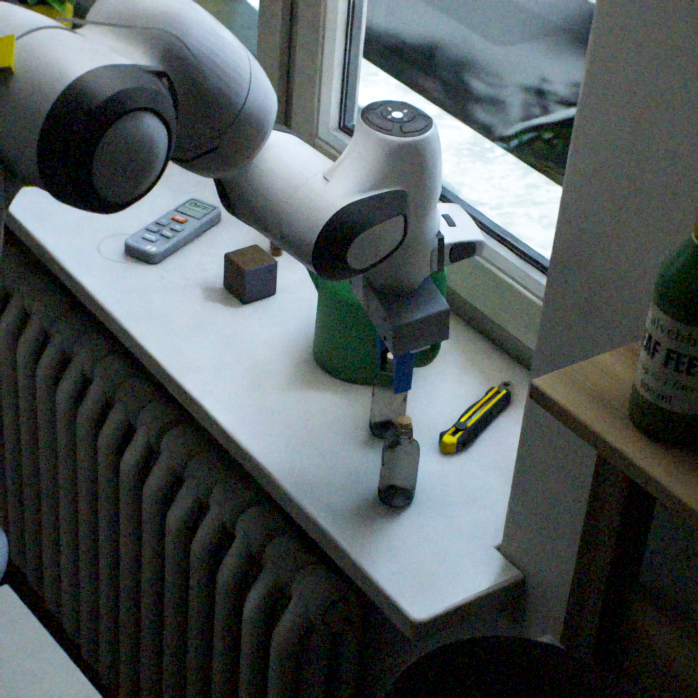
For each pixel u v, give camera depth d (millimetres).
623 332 1356
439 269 1566
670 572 1393
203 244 2057
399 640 1826
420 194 1483
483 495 1671
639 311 1332
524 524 1555
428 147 1458
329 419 1761
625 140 1290
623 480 1319
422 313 1566
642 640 1394
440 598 1535
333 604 1740
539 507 1527
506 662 1288
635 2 1240
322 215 1425
